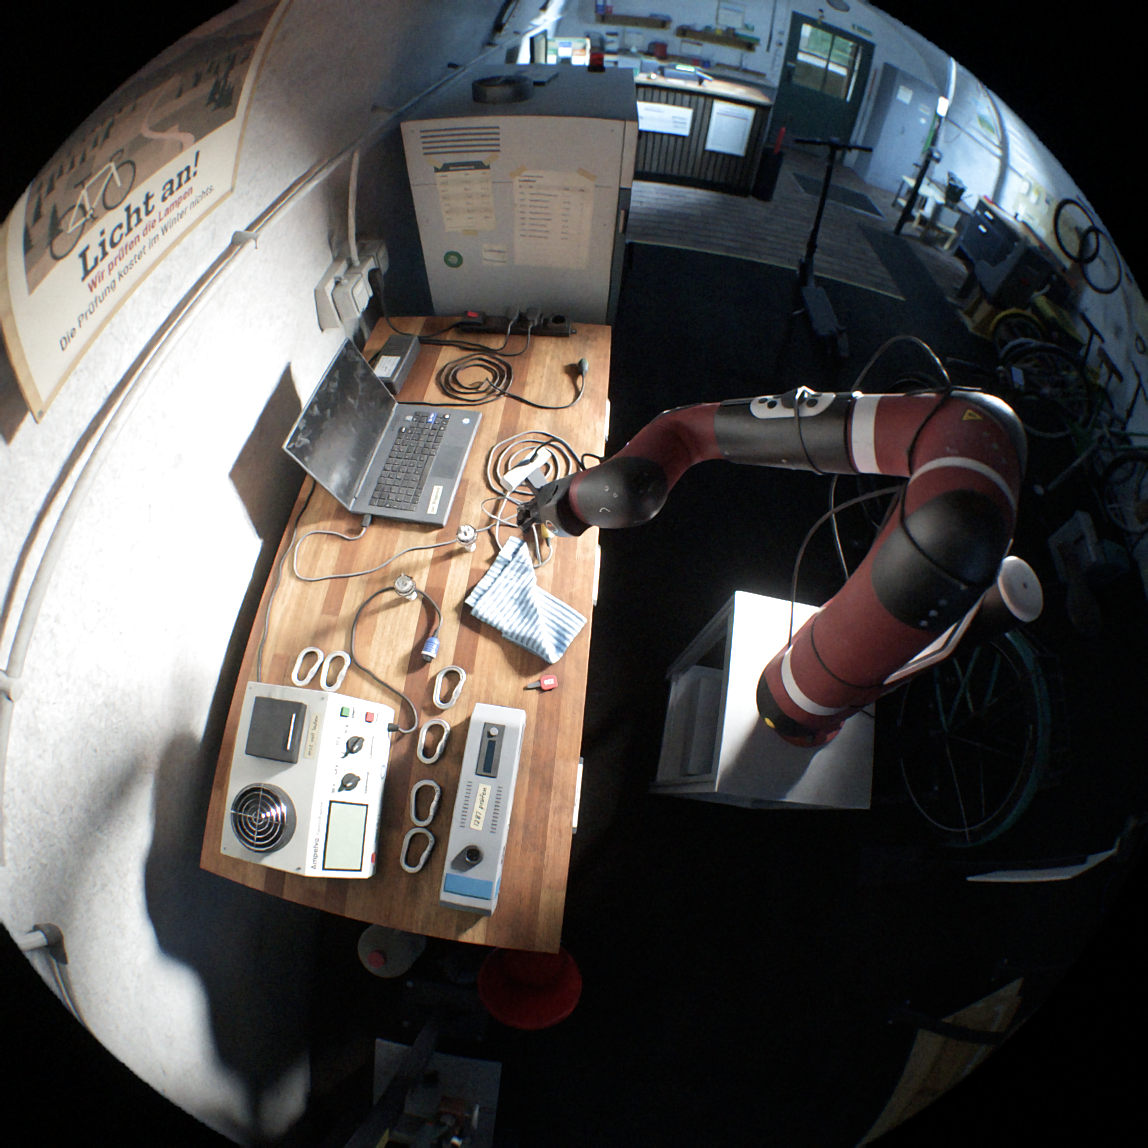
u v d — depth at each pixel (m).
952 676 1.728
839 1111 0.935
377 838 0.758
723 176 3.322
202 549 0.812
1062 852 1.315
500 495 1.072
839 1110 0.939
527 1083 1.127
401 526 1.038
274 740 0.698
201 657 0.850
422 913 0.722
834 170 4.178
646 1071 1.144
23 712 0.364
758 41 3.040
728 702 0.978
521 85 0.903
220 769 0.809
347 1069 1.106
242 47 0.241
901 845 1.452
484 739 0.771
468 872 0.682
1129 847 1.055
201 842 0.829
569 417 1.170
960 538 0.294
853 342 2.612
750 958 1.318
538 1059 1.176
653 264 2.867
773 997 1.246
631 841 1.508
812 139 1.757
